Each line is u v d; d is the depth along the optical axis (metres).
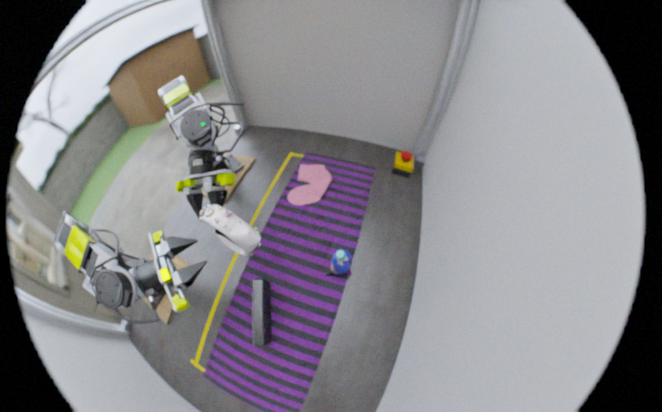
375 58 0.415
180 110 0.252
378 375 0.318
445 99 0.411
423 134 0.557
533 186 0.117
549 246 0.083
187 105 0.258
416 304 0.375
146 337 0.318
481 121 0.242
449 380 0.144
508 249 0.149
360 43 0.385
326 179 0.604
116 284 0.122
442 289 0.287
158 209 1.664
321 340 0.372
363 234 0.512
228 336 0.367
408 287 0.430
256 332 0.328
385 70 0.440
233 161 0.656
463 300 0.211
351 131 0.700
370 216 0.541
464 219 0.280
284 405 0.276
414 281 0.437
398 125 0.600
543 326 0.058
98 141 2.493
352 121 0.656
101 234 1.470
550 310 0.057
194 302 0.407
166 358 0.298
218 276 0.452
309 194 0.581
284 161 0.667
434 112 0.465
